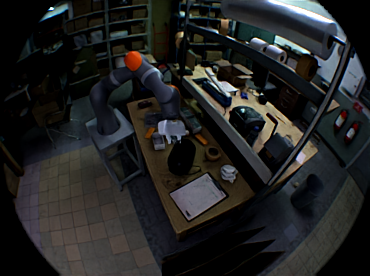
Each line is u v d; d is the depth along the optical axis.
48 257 0.975
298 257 1.241
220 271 0.786
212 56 4.669
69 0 3.521
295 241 1.402
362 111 1.662
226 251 0.815
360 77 1.450
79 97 3.087
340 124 2.117
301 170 2.173
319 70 2.342
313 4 1.715
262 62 0.784
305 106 2.953
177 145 1.104
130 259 1.253
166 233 1.509
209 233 1.538
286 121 1.531
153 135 1.309
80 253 1.163
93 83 3.060
